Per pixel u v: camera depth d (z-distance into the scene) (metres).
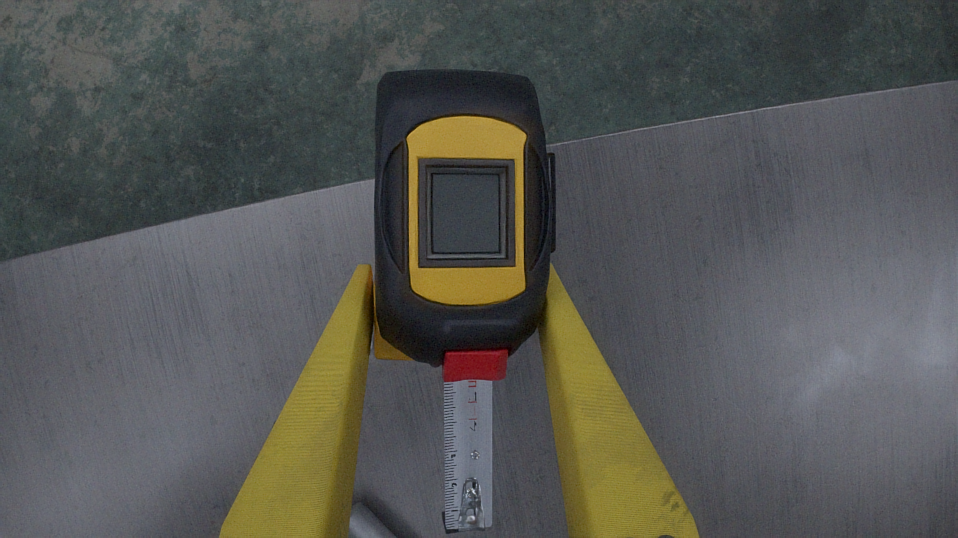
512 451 0.288
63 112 1.103
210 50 1.100
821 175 0.279
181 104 1.108
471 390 0.212
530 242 0.157
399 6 1.100
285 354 0.282
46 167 1.112
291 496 0.112
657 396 0.287
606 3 1.106
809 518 0.295
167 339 0.280
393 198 0.153
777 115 0.276
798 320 0.285
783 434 0.290
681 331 0.284
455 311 0.154
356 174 1.126
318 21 1.099
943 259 0.284
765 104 1.127
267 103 1.111
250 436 0.285
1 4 1.079
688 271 0.282
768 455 0.291
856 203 0.281
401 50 1.107
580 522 0.116
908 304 0.286
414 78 0.158
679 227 0.280
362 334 0.158
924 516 0.297
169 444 0.285
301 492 0.113
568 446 0.130
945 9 1.115
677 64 1.118
